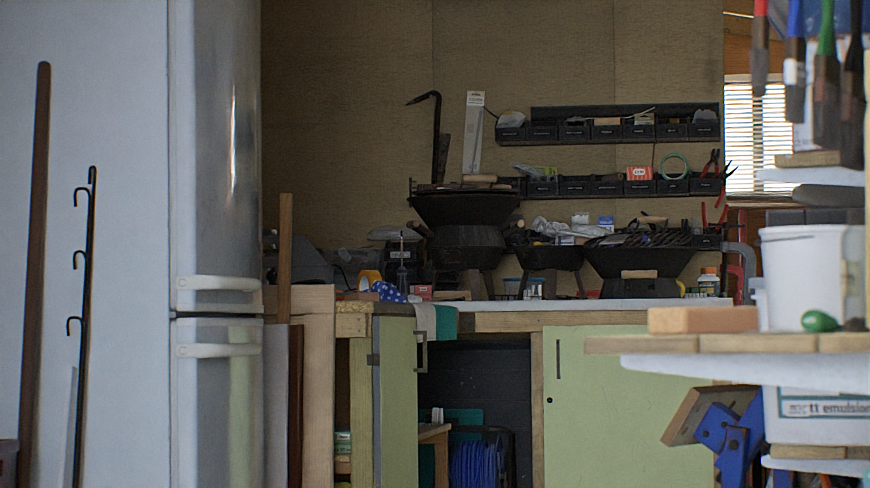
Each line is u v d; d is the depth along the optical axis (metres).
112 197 4.017
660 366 2.337
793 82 2.370
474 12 7.218
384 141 7.241
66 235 4.025
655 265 6.493
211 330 4.067
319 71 7.279
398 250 6.868
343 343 5.648
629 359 2.352
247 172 4.335
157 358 3.994
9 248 4.038
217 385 4.093
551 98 7.174
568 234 6.798
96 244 4.017
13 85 4.049
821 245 2.679
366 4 7.266
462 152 7.206
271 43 7.304
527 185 7.013
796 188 3.205
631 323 6.514
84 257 3.997
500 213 6.668
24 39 4.050
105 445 4.001
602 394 6.498
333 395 4.952
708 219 7.093
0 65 4.054
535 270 6.800
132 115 4.017
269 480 4.612
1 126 4.049
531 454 7.060
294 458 4.919
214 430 4.072
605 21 7.160
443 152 7.210
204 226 4.044
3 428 4.027
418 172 7.223
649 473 6.471
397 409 5.274
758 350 2.179
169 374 3.994
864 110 2.625
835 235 2.679
